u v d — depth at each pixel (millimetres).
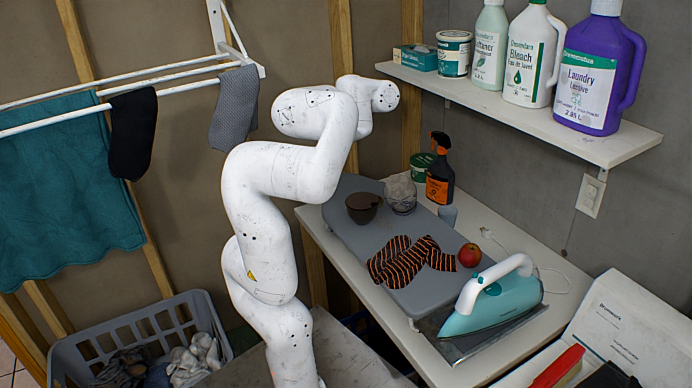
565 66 841
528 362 899
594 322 882
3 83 1025
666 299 922
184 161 1390
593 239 1093
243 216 600
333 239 1370
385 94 923
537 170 1215
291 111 653
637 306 806
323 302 1797
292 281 680
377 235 1196
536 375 867
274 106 672
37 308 1351
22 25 989
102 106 769
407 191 1188
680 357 712
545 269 1173
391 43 1563
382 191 1399
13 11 963
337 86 897
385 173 1846
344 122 626
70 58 1086
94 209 964
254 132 1466
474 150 1451
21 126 712
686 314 877
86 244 964
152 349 1672
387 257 1088
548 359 899
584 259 1140
